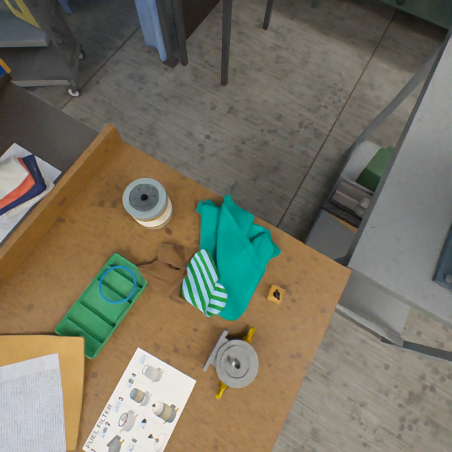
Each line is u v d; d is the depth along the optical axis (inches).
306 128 69.53
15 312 21.73
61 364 20.39
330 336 54.82
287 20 80.65
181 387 20.43
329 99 72.45
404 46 78.76
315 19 81.07
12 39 57.62
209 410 20.05
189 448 19.32
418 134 30.11
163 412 19.92
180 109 70.28
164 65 74.43
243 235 23.28
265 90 72.79
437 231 26.77
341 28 80.25
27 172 24.05
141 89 71.84
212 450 19.32
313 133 69.14
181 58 72.55
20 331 21.32
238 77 73.86
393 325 48.66
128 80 72.60
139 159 26.11
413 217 27.15
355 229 53.75
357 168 58.00
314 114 70.89
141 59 74.84
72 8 79.83
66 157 25.97
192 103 70.93
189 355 21.12
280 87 73.22
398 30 80.59
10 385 20.04
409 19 82.06
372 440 49.66
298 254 23.74
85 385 20.33
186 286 22.19
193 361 21.01
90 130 26.93
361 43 78.68
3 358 20.58
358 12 82.39
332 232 53.59
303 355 21.33
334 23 80.78
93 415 19.77
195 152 66.63
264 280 22.99
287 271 23.27
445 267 25.24
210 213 23.75
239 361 19.65
